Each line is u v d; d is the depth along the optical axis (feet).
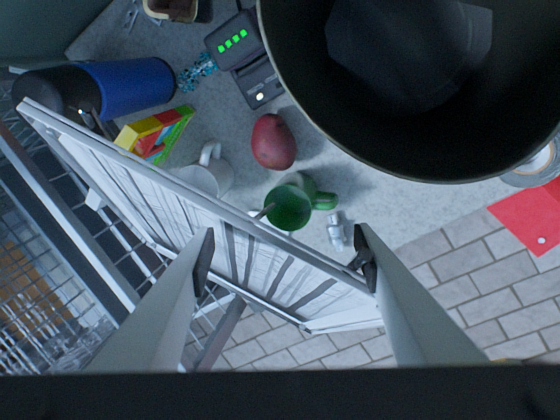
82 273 3.376
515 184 1.946
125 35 2.264
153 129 1.892
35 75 1.492
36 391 0.187
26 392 0.186
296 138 2.234
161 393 0.184
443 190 2.142
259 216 0.946
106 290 3.486
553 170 1.886
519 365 0.194
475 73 1.638
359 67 1.704
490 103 1.424
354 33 1.681
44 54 2.376
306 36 1.468
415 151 1.362
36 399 0.175
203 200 0.457
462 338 0.302
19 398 0.176
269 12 1.172
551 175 1.895
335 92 1.549
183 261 0.426
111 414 0.175
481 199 2.112
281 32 1.252
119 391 0.186
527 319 5.044
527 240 4.675
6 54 2.128
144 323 0.328
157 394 0.184
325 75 1.560
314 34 1.555
